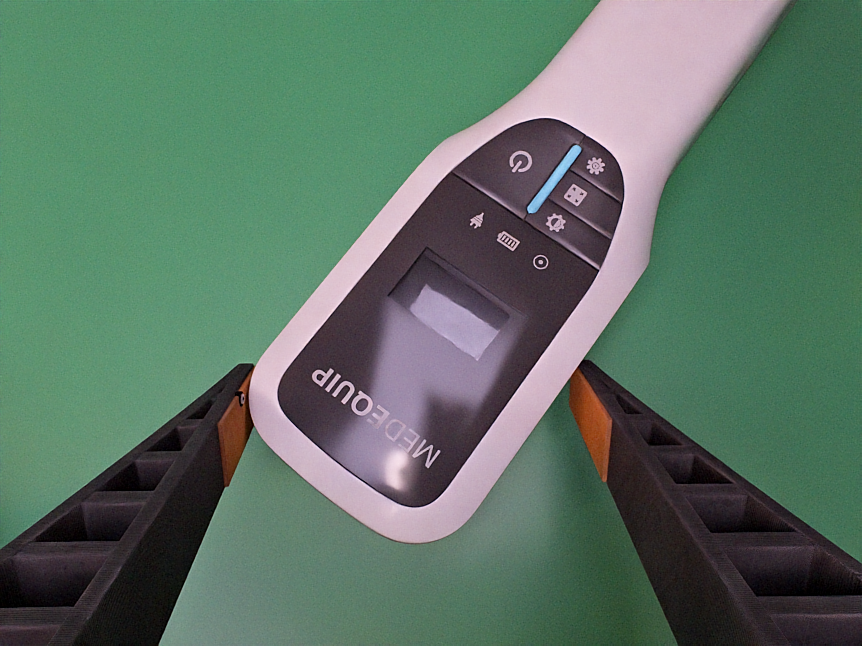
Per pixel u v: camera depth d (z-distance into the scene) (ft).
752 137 0.794
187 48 0.835
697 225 0.768
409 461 0.524
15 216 0.782
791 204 0.772
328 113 0.810
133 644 0.338
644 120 0.582
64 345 0.743
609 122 0.582
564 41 0.830
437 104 0.811
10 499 0.703
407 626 0.667
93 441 0.716
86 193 0.788
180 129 0.807
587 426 0.543
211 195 0.785
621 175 0.573
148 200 0.785
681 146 0.598
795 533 0.350
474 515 0.692
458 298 0.562
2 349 0.743
